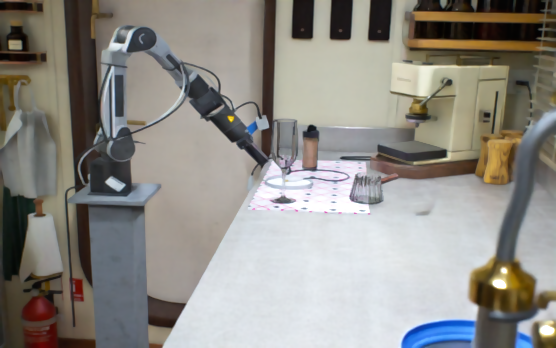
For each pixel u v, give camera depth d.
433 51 2.097
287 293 1.101
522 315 0.487
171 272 2.502
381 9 2.060
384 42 2.103
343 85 2.152
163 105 2.329
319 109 2.180
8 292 2.473
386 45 2.105
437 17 1.883
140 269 1.686
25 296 2.471
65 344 2.496
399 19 2.076
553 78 1.736
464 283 1.154
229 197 2.400
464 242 1.358
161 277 2.512
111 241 1.621
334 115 2.181
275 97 2.182
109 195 1.594
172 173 2.395
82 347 2.493
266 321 1.001
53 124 2.274
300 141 2.200
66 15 2.151
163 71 2.296
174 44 2.267
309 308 1.047
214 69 2.278
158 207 2.436
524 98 2.111
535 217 1.531
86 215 2.333
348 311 1.039
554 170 1.607
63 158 2.308
